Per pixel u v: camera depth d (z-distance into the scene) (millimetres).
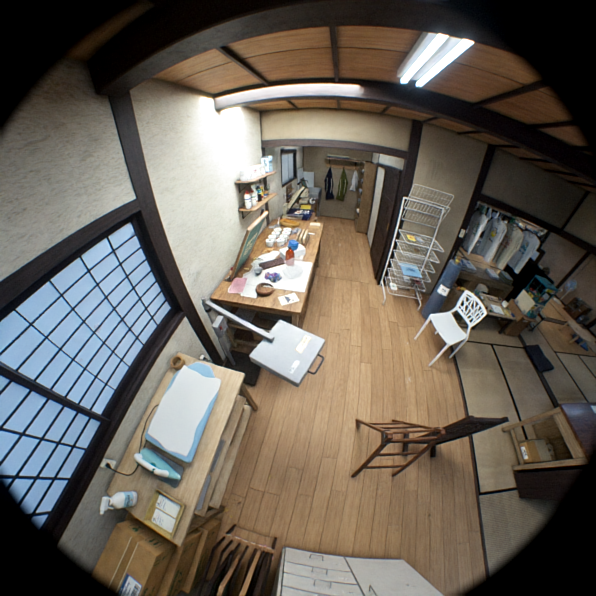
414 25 171
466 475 955
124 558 310
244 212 1976
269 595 502
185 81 596
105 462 545
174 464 710
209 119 981
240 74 649
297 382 943
